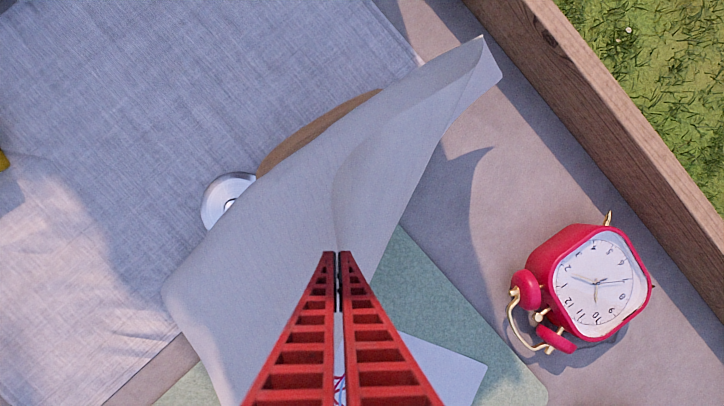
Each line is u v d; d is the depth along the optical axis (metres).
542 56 0.374
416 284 0.399
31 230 0.355
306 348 0.103
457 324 0.405
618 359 0.434
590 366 0.429
